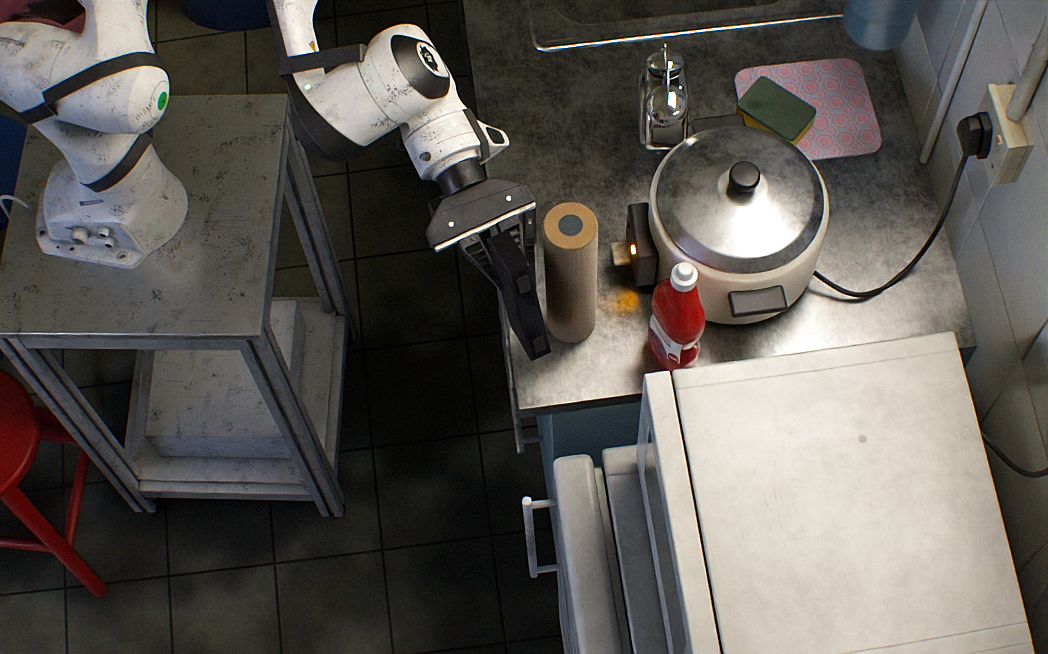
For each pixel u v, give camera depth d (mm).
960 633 1508
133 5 1773
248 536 2723
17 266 2061
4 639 2642
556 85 2080
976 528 1556
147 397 2684
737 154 1836
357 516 2737
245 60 3179
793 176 1827
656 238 1846
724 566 1545
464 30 2392
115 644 2638
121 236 2026
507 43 2113
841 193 1998
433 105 1756
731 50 2101
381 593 2673
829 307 1926
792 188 1818
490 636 2636
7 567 2702
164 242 2068
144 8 1798
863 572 1539
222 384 2582
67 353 2890
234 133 2147
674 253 1817
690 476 1598
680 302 1738
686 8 2342
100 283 2047
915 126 2041
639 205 1890
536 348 1803
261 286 2039
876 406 1618
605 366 1896
